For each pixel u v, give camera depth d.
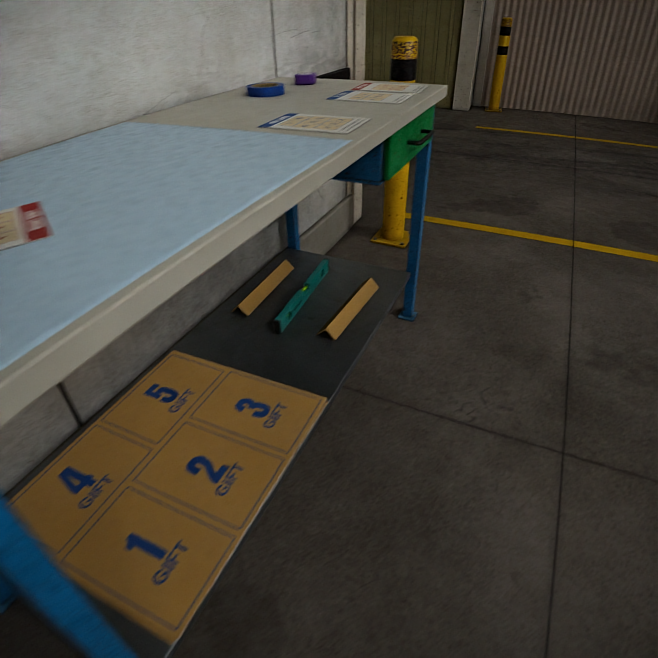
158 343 1.432
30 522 0.943
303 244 2.130
